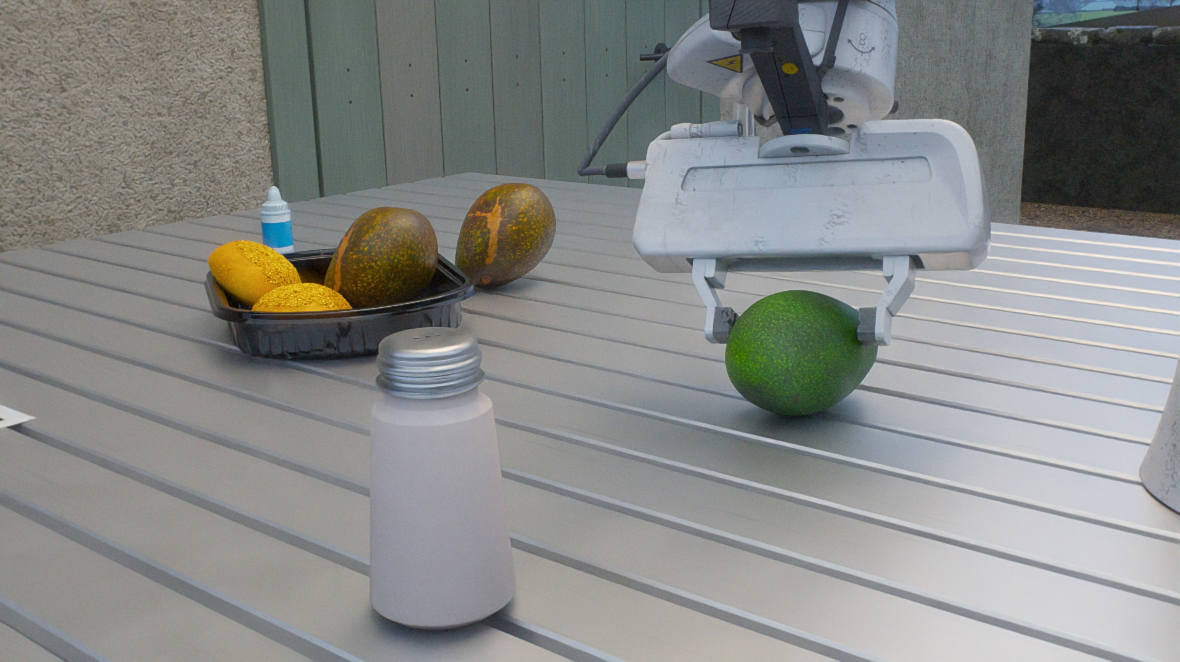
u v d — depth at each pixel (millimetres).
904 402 711
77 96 1429
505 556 472
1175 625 456
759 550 534
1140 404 698
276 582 509
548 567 516
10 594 504
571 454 643
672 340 851
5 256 1203
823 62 679
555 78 2058
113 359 839
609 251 1153
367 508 581
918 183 667
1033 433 656
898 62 3082
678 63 711
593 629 465
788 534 542
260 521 573
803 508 569
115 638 466
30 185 1401
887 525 556
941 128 662
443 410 448
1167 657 435
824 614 471
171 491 620
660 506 575
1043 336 841
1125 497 571
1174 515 550
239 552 538
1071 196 6504
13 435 693
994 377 752
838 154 692
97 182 1464
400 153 1813
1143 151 6231
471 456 452
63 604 494
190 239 1279
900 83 3108
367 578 510
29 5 1370
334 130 1712
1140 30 6136
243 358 833
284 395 752
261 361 825
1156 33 6097
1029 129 6565
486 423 458
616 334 869
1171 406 573
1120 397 710
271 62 1614
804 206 690
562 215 1349
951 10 3285
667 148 738
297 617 479
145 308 979
